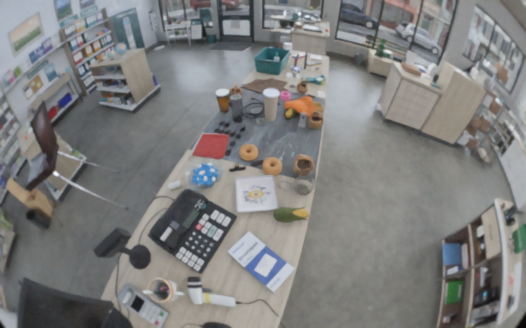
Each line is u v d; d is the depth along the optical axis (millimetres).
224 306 508
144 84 2846
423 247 1341
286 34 4606
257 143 1032
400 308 972
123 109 2920
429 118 2236
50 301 122
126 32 3933
